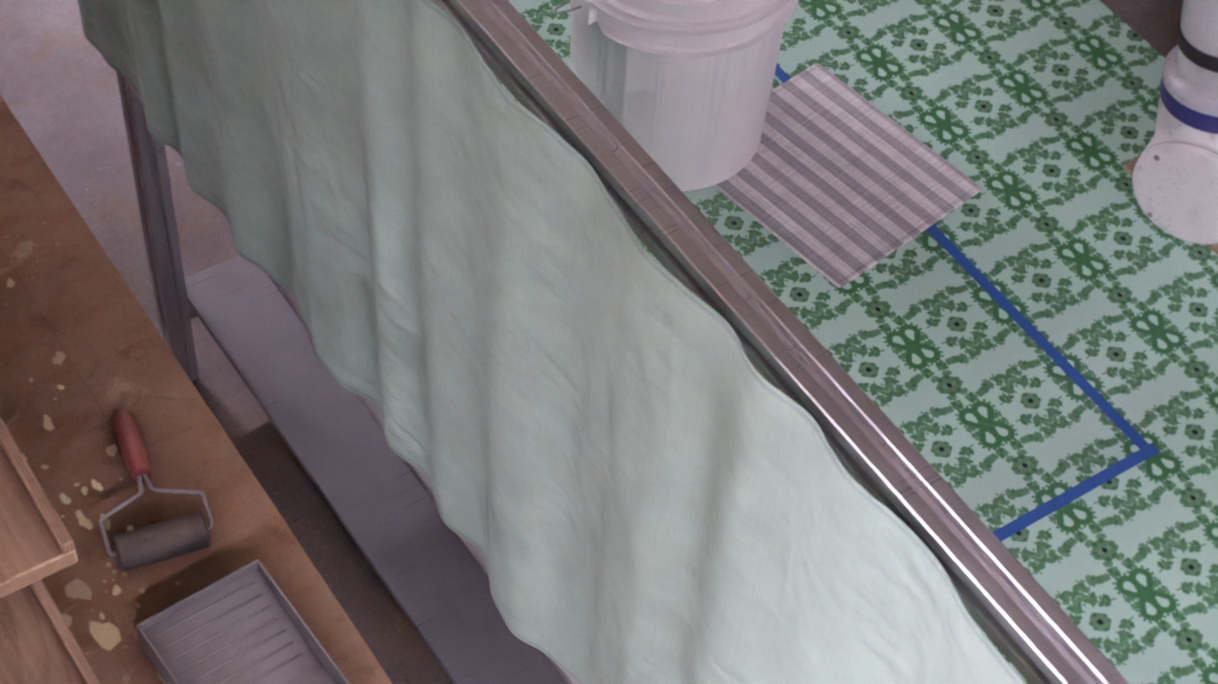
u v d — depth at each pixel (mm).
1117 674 1480
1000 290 2770
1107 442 2623
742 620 1865
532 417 2092
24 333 2529
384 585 3391
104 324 2544
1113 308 2761
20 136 2730
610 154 1770
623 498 1963
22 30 4142
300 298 2636
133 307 2563
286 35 2242
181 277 3393
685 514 1886
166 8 2562
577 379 1987
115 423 2423
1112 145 2950
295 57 2243
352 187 2312
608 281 1813
